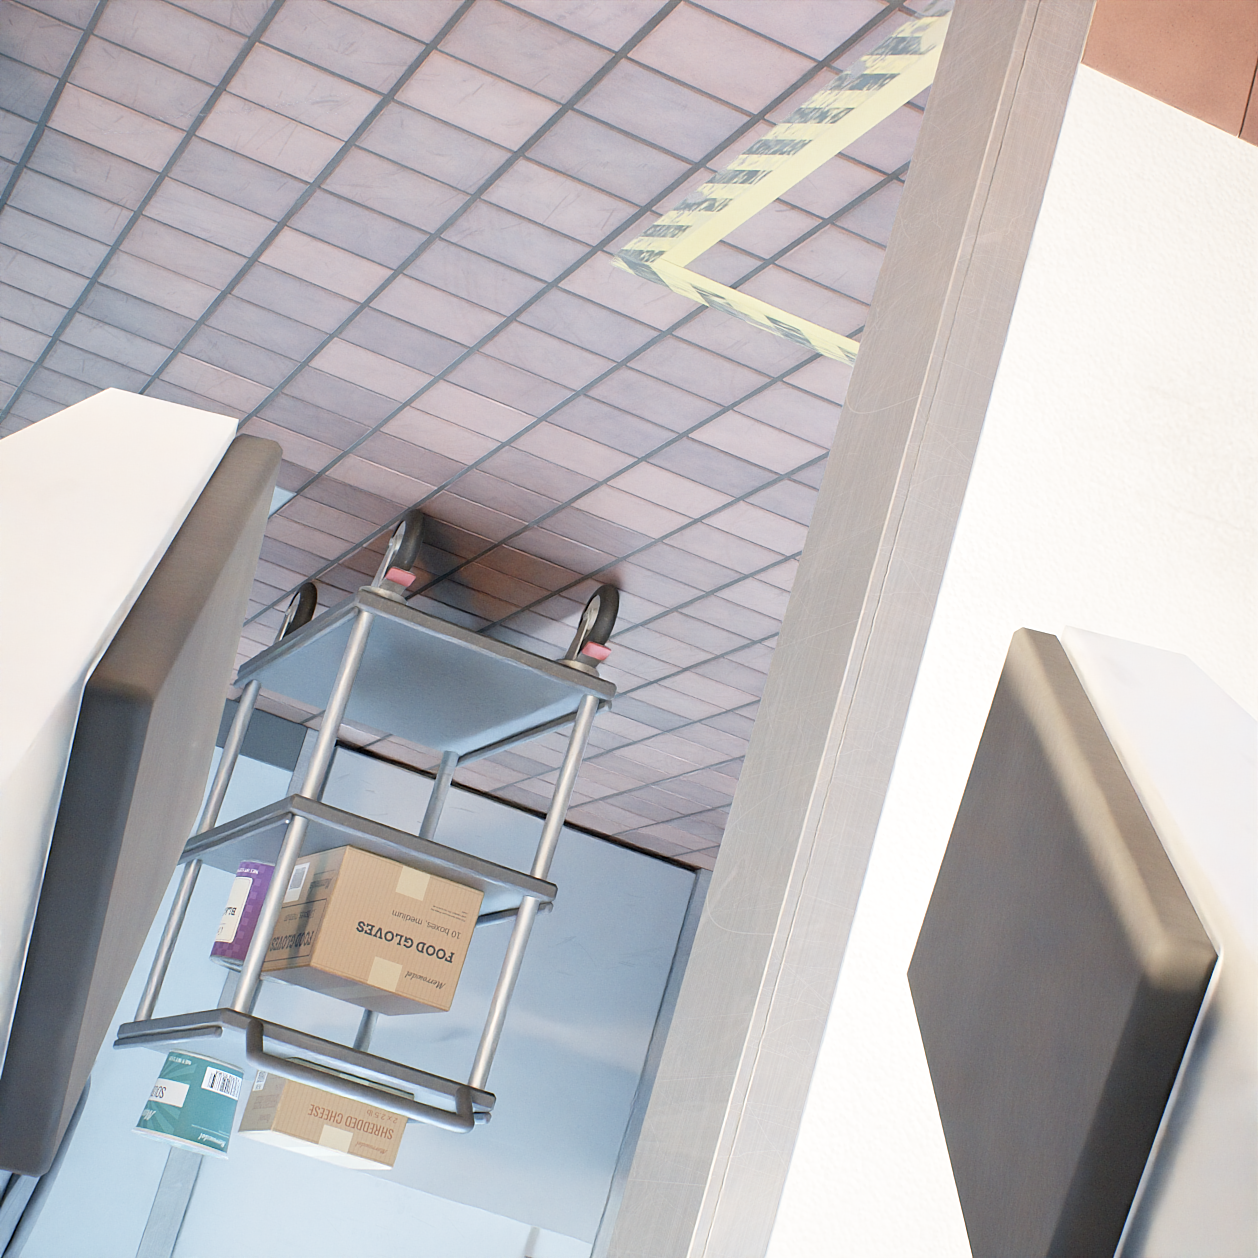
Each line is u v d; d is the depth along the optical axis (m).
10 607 0.081
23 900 0.078
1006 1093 0.095
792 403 3.520
